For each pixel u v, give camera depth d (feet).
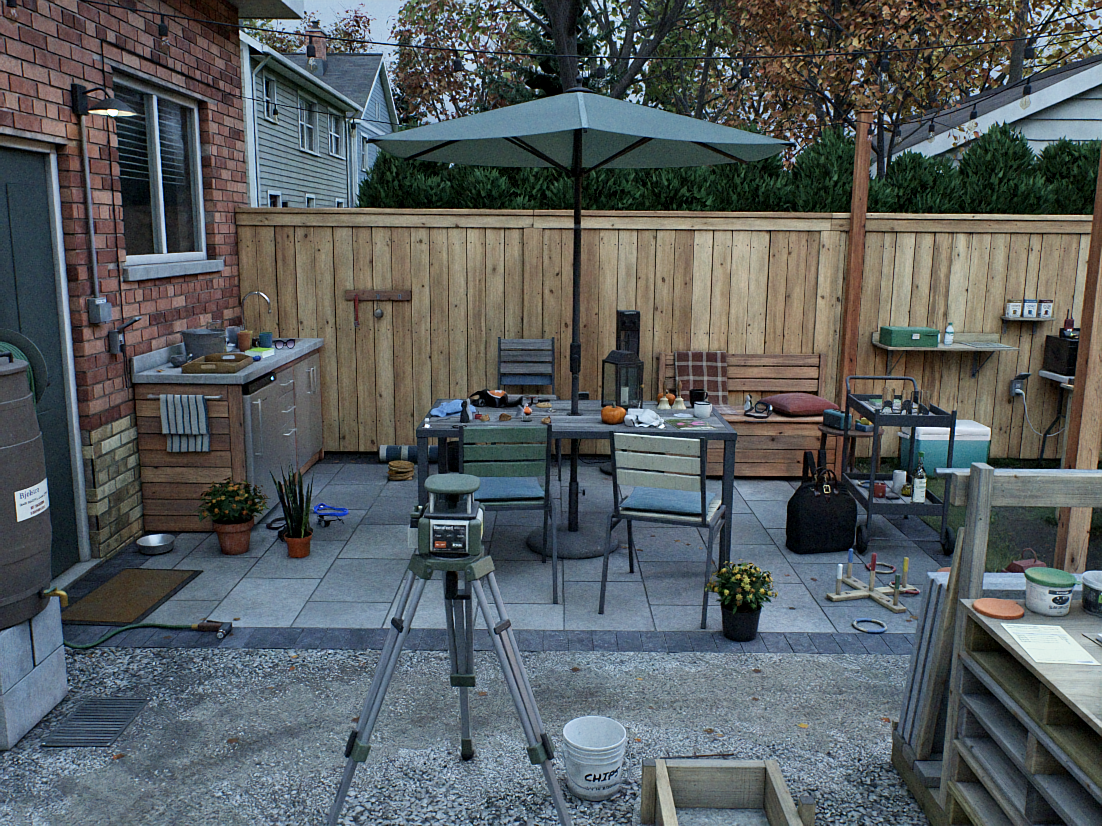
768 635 13.548
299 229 22.886
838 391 23.597
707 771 9.358
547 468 14.387
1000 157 26.132
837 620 14.096
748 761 9.433
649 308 23.222
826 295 23.095
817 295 23.098
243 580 15.474
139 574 15.594
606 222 22.782
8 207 13.814
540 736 8.288
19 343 11.922
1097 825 6.438
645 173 26.903
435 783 9.857
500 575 15.813
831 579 15.778
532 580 15.600
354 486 21.219
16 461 10.169
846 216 22.699
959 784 8.353
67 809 9.341
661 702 11.572
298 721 11.043
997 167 25.924
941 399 23.631
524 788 9.744
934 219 22.761
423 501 15.767
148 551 16.563
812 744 10.657
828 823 9.258
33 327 14.490
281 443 19.987
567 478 22.089
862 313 23.235
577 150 16.057
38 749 10.425
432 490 8.141
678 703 11.555
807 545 16.950
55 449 15.167
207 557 16.570
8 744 10.363
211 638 13.265
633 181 26.368
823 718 11.228
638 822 9.211
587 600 14.773
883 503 16.977
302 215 22.766
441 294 23.167
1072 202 26.064
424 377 23.552
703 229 22.816
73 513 15.798
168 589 14.958
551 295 23.168
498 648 8.237
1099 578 8.114
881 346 22.626
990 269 23.026
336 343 23.428
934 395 23.611
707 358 23.180
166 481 17.660
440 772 10.047
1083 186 26.377
